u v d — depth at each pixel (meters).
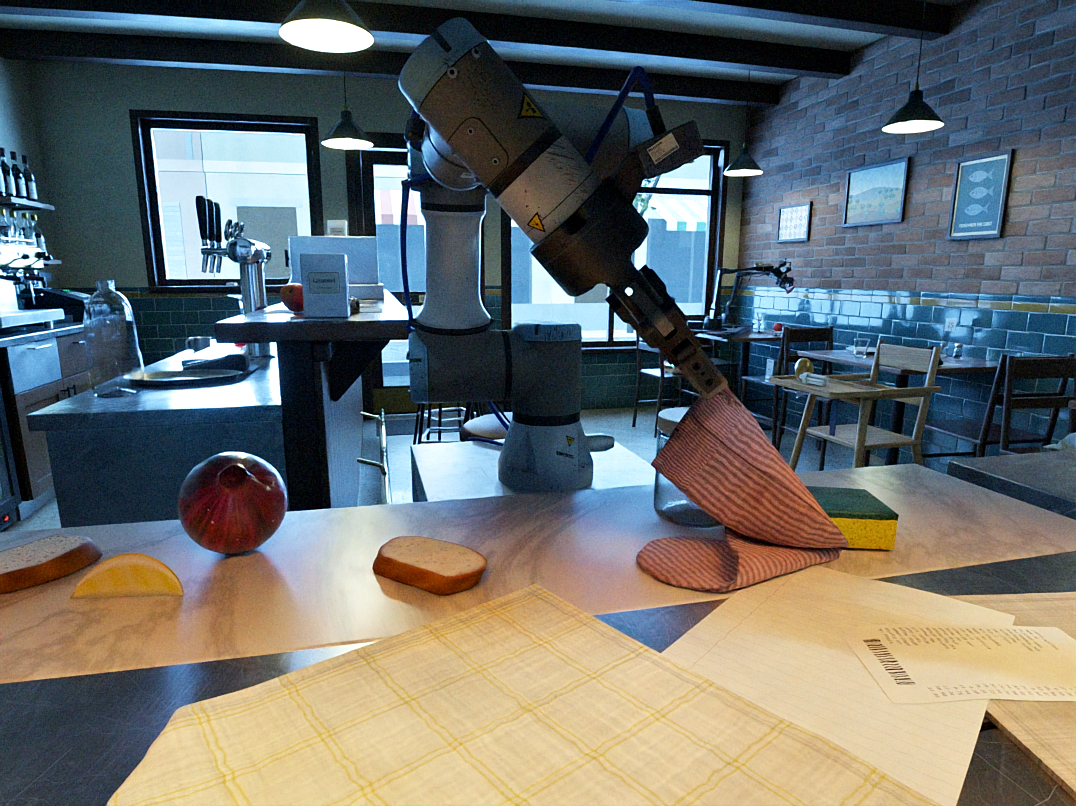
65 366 3.493
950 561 0.479
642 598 0.425
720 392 0.487
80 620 0.392
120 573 0.425
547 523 0.554
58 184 4.479
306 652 0.362
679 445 0.494
